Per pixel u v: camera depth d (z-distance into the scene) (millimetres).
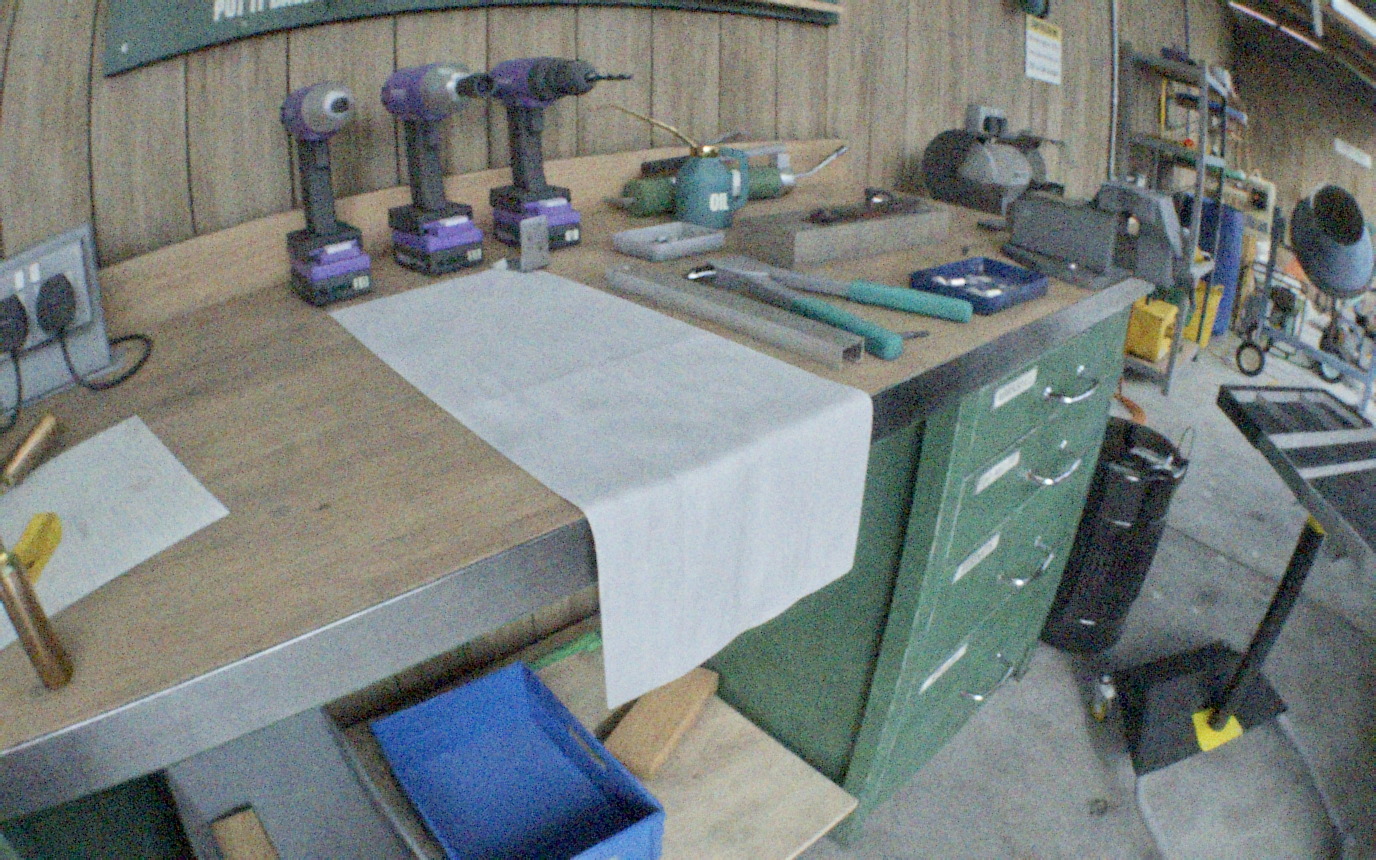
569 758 1129
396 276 846
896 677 921
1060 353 897
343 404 536
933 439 777
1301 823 887
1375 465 791
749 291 756
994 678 1288
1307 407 983
